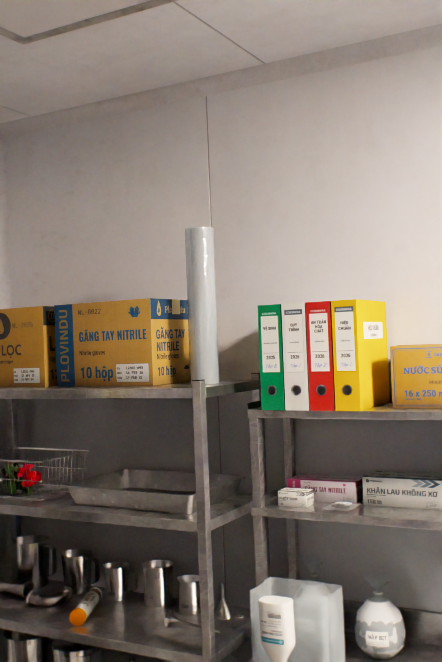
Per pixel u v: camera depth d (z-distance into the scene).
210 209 2.824
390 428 2.504
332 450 2.598
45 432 3.192
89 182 3.085
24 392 2.614
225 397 2.792
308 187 2.640
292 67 2.657
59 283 3.157
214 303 2.504
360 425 2.552
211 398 2.819
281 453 2.687
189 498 2.375
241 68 2.703
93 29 2.321
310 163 2.636
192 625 2.489
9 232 3.287
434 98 2.438
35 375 2.728
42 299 3.200
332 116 2.599
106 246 3.045
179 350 2.635
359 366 2.237
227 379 2.788
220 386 2.394
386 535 2.510
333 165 2.597
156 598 2.722
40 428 3.205
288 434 2.619
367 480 2.378
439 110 2.430
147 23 2.293
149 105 2.947
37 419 3.212
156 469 2.932
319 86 2.621
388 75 2.508
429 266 2.445
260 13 2.254
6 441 3.272
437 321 2.433
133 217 2.984
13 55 2.501
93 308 2.610
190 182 2.862
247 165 2.750
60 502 2.654
